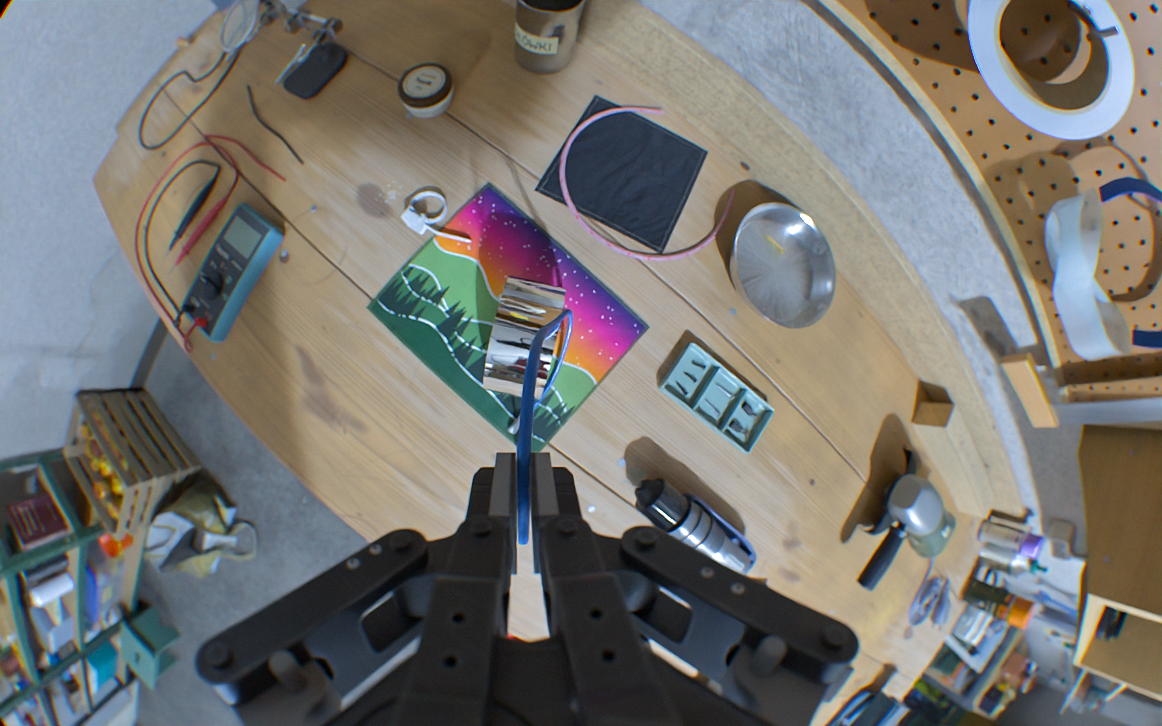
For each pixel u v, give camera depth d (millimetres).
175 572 993
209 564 964
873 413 472
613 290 409
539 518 96
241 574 1072
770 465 440
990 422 408
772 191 435
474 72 384
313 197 353
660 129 420
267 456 1118
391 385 370
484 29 385
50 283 384
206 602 1022
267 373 345
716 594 70
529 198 395
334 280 359
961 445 429
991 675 719
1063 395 249
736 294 433
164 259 306
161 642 822
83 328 580
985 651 722
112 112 351
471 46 382
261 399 343
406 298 371
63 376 532
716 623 67
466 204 382
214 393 1077
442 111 376
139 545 854
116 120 379
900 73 195
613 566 84
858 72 241
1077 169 115
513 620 387
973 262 295
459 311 381
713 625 68
